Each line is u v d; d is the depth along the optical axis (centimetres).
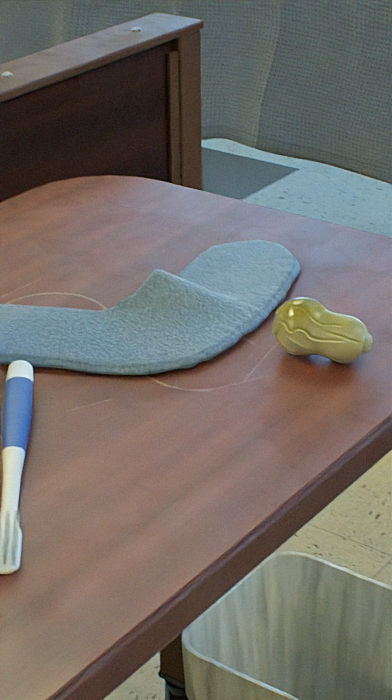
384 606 138.1
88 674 56.6
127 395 76.4
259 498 67.4
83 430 73.2
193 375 78.3
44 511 66.6
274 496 67.5
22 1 236.3
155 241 95.2
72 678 56.1
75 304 86.6
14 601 60.5
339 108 208.1
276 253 91.4
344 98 206.9
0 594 61.0
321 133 211.4
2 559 62.3
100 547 64.0
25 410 73.0
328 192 315.5
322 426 73.3
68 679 56.0
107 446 71.7
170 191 103.4
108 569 62.5
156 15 125.7
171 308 82.9
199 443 71.9
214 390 76.8
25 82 108.1
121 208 100.6
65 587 61.4
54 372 78.8
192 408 75.1
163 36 120.0
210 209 100.2
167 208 100.5
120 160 121.1
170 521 65.7
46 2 233.7
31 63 112.6
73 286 88.9
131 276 90.2
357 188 317.5
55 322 82.8
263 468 69.7
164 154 126.1
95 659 57.1
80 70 112.4
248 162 333.4
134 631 58.9
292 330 78.3
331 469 69.9
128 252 93.6
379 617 138.8
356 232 96.2
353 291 87.8
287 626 145.4
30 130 110.8
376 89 203.1
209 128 222.1
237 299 84.8
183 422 73.8
